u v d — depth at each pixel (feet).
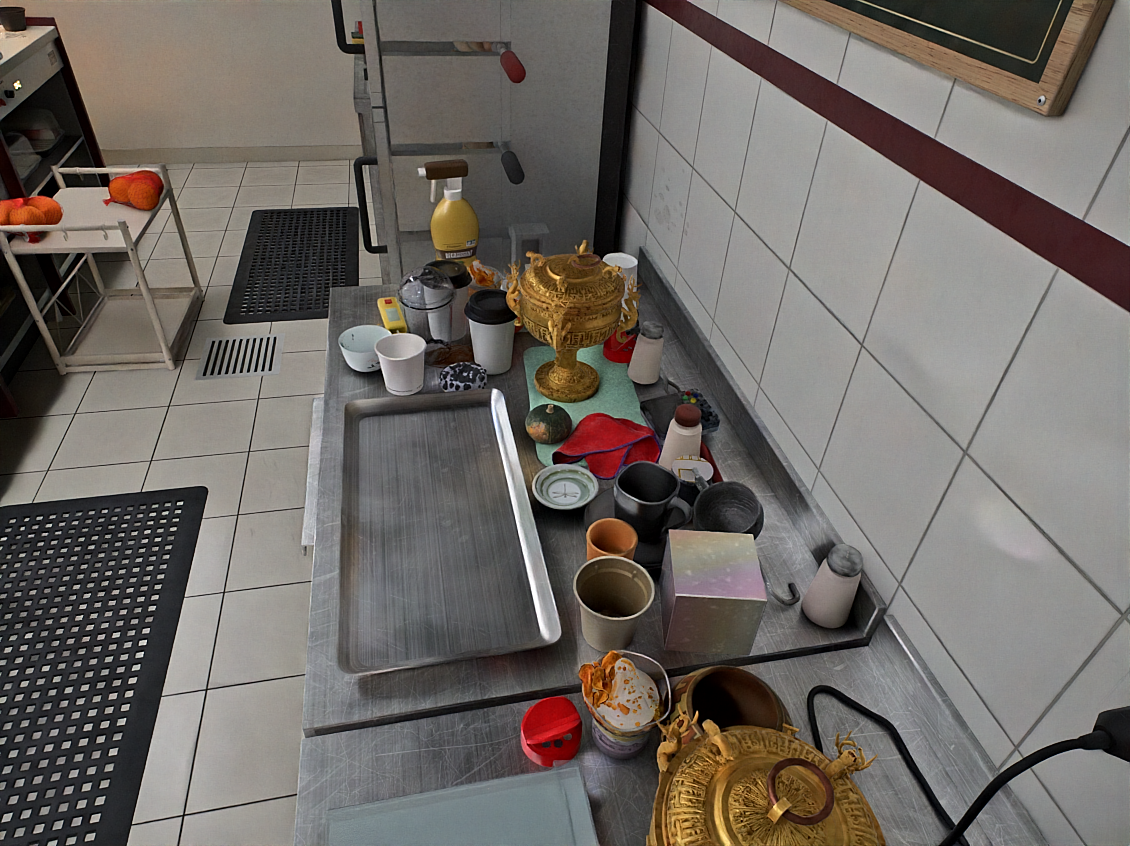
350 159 15.330
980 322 2.323
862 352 2.939
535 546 3.279
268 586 6.795
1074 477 2.046
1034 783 2.295
